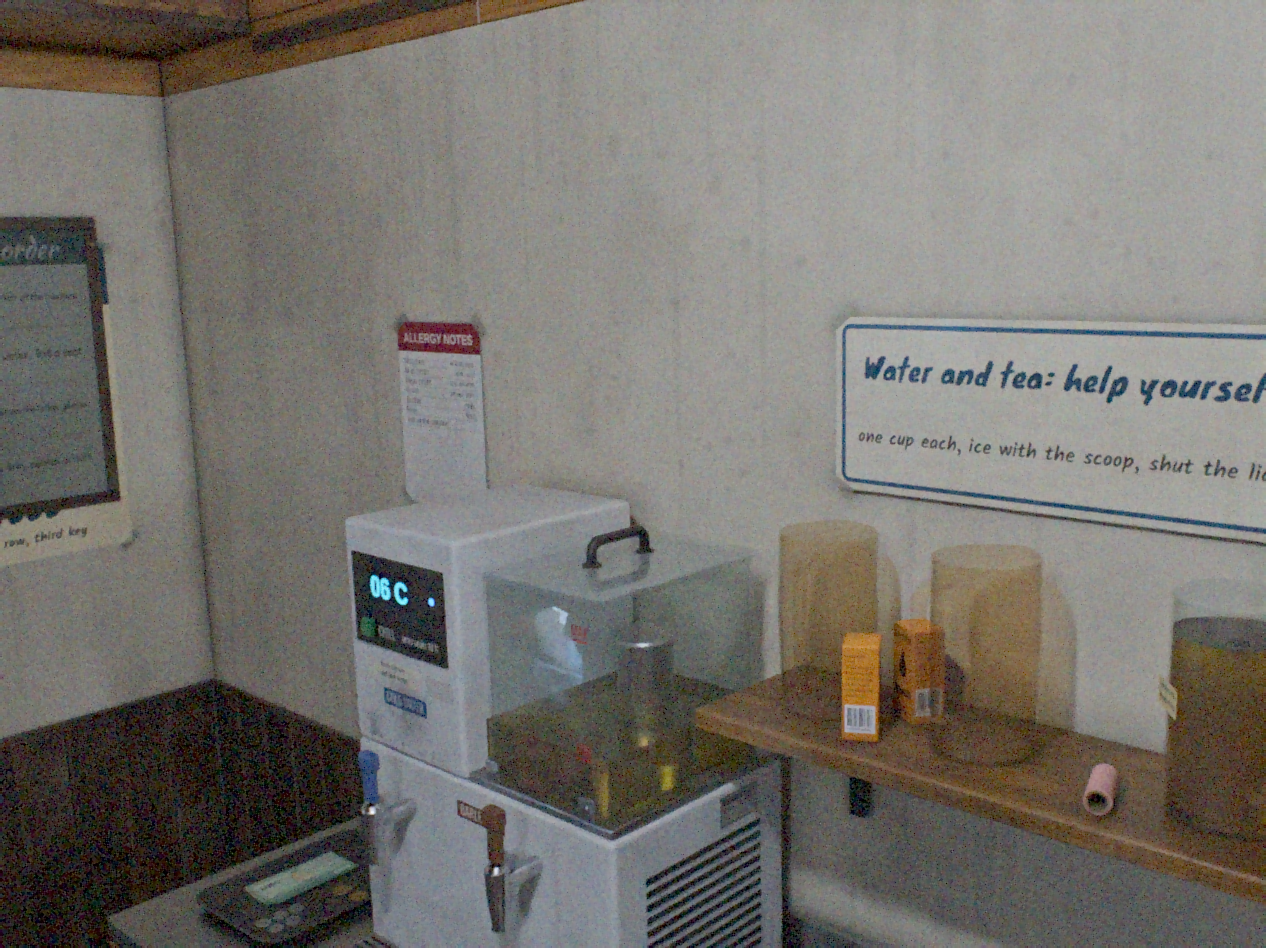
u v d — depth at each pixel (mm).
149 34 2241
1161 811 1124
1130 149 1198
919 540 1426
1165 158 1177
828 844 1584
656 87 1597
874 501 1460
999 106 1283
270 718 2552
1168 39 1159
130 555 2534
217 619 2650
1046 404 1286
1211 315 1169
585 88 1683
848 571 1501
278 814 2589
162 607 2595
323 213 2155
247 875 1921
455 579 1480
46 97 2325
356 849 2018
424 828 1599
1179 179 1171
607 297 1712
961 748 1278
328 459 2258
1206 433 1179
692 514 1662
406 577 1539
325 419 2245
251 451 2445
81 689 2488
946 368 1359
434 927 1618
